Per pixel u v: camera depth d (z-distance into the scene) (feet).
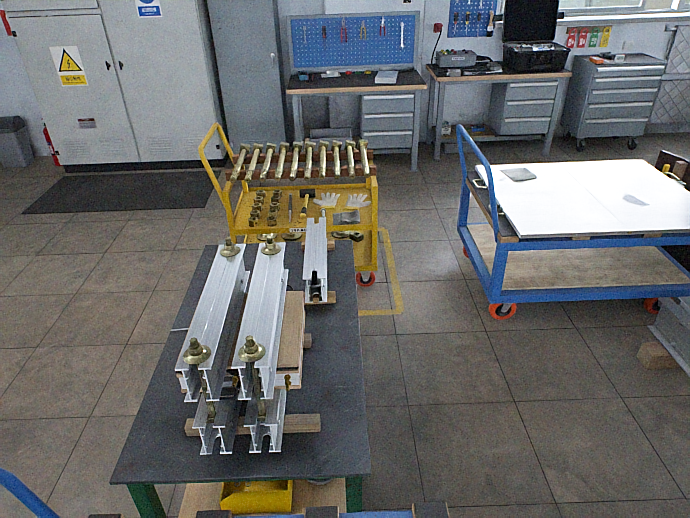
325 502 5.719
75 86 14.382
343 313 6.486
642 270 9.011
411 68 14.925
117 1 13.204
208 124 15.063
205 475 4.558
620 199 8.695
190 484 5.966
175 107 14.765
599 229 7.839
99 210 13.583
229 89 15.046
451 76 14.335
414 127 14.499
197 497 5.822
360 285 10.156
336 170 8.929
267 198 10.518
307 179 8.823
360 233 10.731
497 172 9.866
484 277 9.052
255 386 4.294
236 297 5.295
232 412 4.911
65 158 15.573
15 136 16.027
